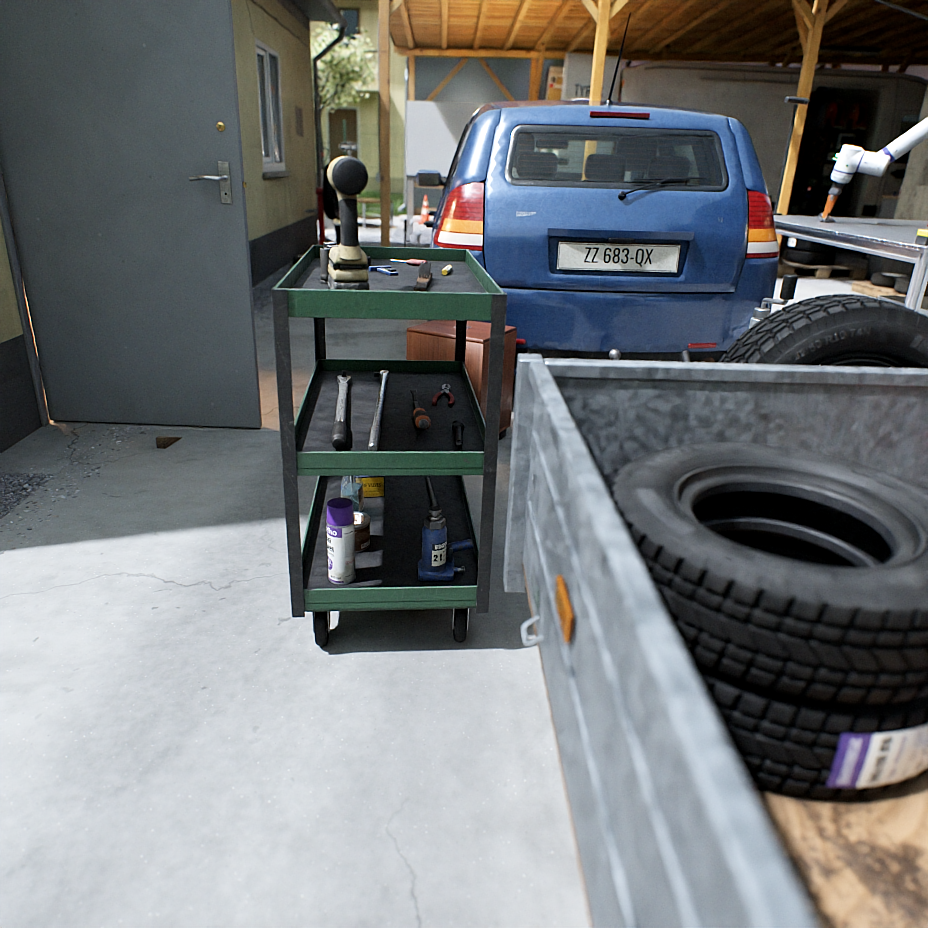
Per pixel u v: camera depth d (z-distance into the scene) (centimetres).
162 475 267.6
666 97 1006.6
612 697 62.7
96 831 127.5
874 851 80.2
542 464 108.6
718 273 316.8
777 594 76.8
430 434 175.6
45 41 259.1
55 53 260.6
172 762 142.5
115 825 128.8
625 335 322.8
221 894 117.6
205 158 273.5
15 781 136.8
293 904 116.5
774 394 125.6
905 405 127.0
